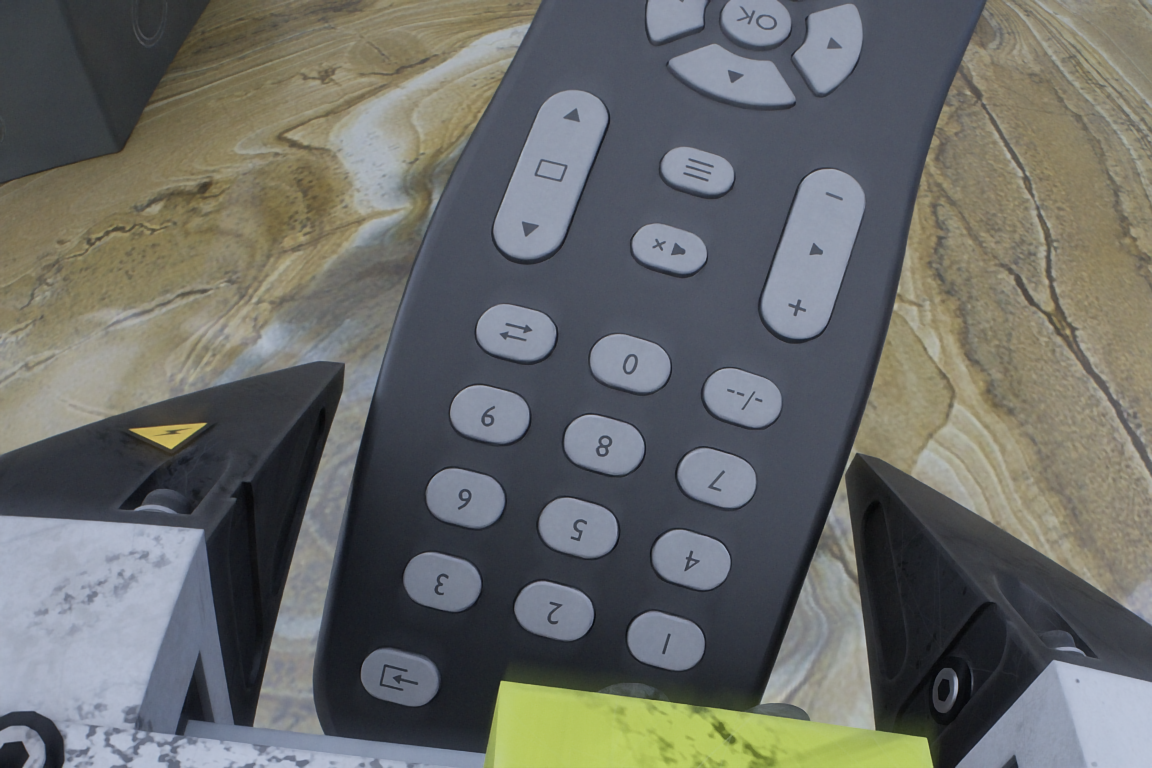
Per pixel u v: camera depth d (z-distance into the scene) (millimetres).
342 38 277
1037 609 108
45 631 58
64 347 234
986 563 112
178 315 241
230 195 253
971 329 278
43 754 52
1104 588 264
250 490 81
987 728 100
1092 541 267
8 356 231
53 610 59
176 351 239
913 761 60
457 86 275
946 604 111
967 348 276
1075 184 307
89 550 62
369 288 251
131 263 243
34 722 53
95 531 64
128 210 248
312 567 232
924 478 262
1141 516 272
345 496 237
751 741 57
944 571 112
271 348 243
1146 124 329
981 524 127
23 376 230
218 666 80
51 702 55
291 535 108
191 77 265
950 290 281
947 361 273
